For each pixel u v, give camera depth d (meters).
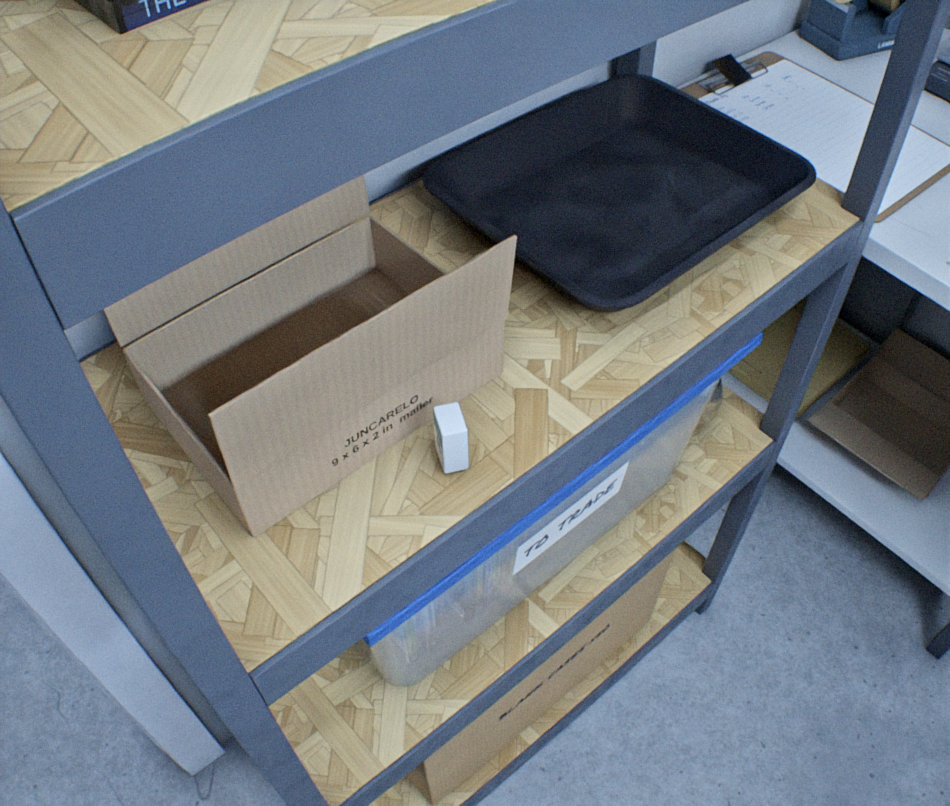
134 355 0.631
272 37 0.316
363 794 0.818
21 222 0.250
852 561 1.529
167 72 0.301
